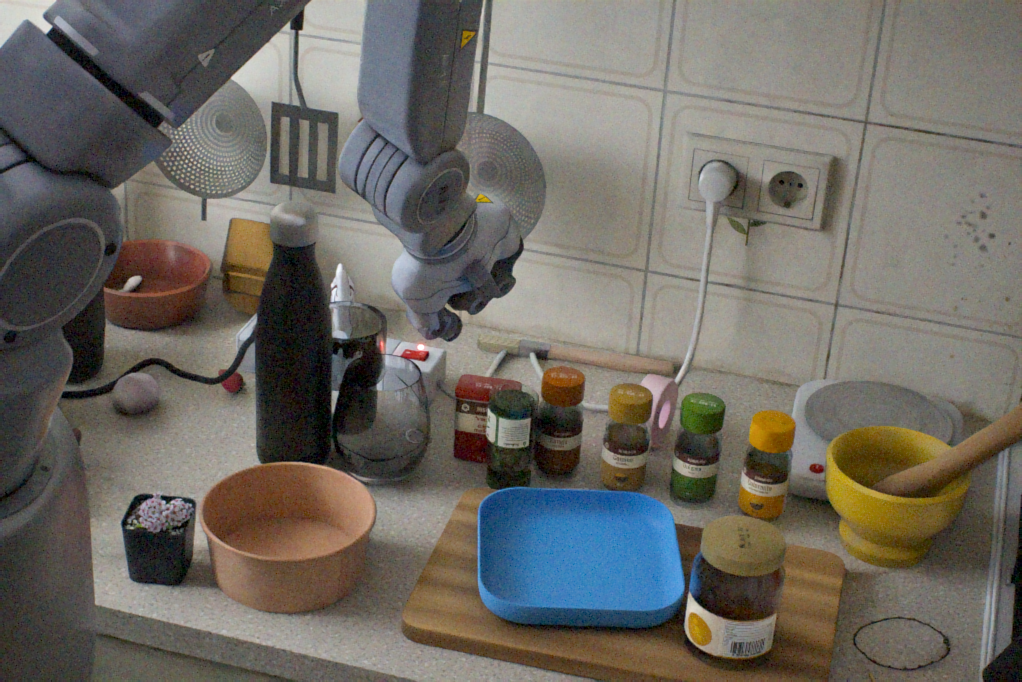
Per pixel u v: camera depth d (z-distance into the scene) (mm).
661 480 1710
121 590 1508
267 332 1604
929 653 1496
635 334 1919
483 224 1361
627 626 1464
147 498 1537
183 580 1522
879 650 1496
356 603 1512
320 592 1491
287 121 1923
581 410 1818
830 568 1566
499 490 1598
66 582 1158
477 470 1707
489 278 1350
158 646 1490
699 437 1679
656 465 1734
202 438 1728
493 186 1858
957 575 1599
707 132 1795
